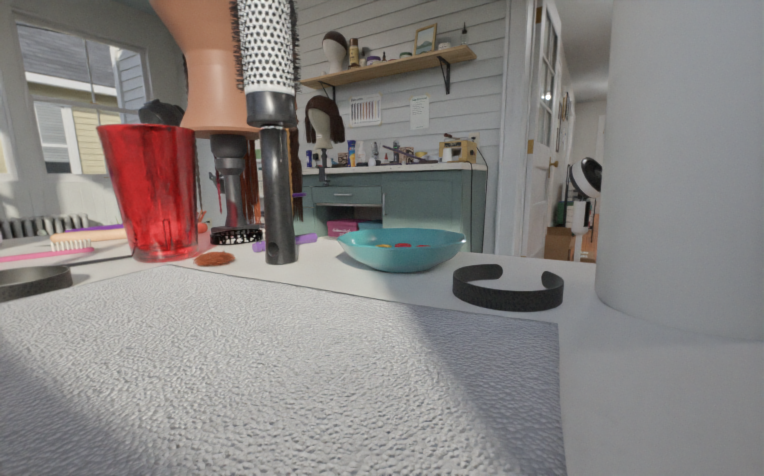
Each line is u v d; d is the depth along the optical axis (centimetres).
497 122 216.4
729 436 10.0
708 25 14.5
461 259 32.8
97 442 9.6
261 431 10.0
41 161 287.7
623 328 17.2
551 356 13.6
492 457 8.7
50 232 278.7
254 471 8.6
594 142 781.9
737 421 10.6
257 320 18.0
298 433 9.9
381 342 15.3
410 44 236.7
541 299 19.5
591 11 353.4
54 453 9.3
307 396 11.6
